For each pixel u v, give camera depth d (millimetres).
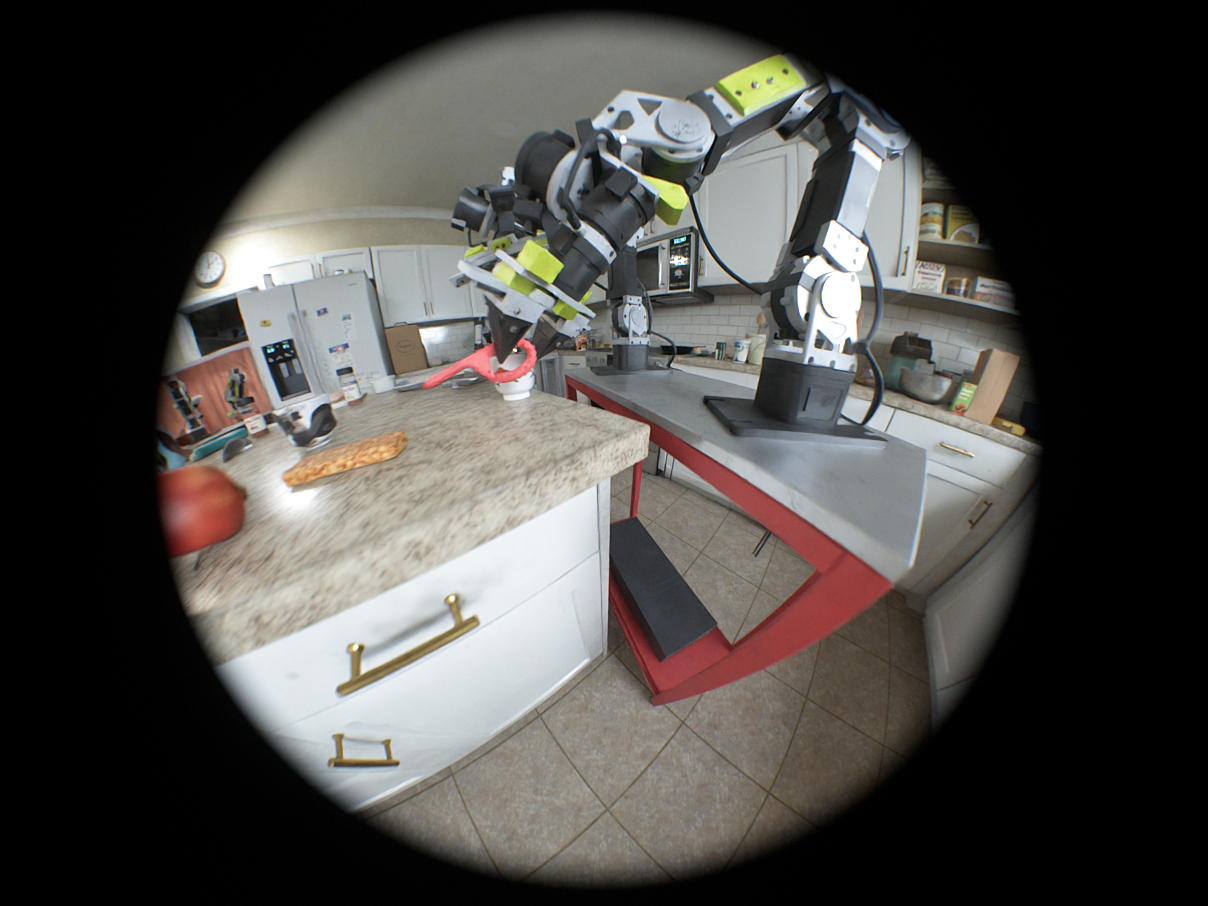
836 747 234
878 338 711
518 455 159
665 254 1133
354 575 76
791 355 180
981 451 262
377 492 115
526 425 214
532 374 309
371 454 144
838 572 90
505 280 146
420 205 1286
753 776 252
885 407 511
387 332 1325
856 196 81
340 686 71
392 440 159
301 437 163
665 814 215
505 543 177
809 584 302
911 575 482
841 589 87
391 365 1590
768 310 190
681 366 1159
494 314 170
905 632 416
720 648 523
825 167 94
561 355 2011
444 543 109
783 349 218
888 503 92
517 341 207
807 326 153
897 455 143
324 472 125
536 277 150
